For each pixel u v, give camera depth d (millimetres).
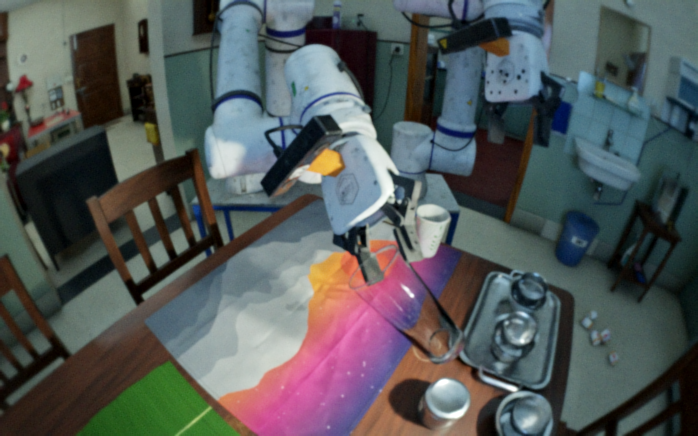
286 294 639
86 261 1683
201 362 480
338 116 395
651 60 1043
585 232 1621
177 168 851
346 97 410
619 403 901
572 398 1015
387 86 2321
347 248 410
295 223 854
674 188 1066
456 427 395
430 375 484
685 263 1321
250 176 1271
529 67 324
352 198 377
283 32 824
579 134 1635
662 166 1284
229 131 498
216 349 509
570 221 1720
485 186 2774
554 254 1937
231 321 568
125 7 3982
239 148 499
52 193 1403
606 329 1322
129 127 4478
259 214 2261
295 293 642
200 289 630
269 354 513
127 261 1739
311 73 428
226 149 493
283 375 479
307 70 433
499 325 528
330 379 478
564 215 1945
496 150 3660
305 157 330
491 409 415
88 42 3835
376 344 542
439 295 645
